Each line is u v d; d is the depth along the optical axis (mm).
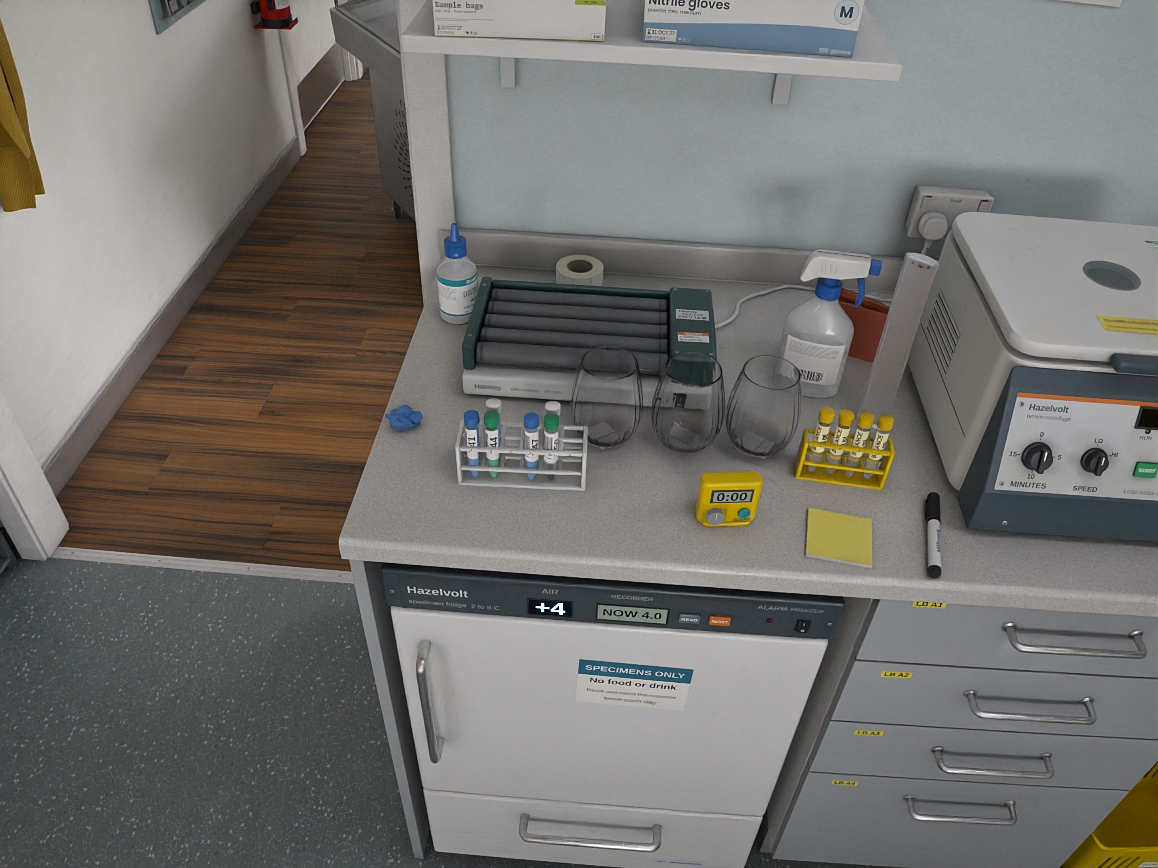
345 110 4307
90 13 2288
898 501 1108
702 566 1020
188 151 2894
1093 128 1291
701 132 1344
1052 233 1135
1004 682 1153
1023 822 1398
